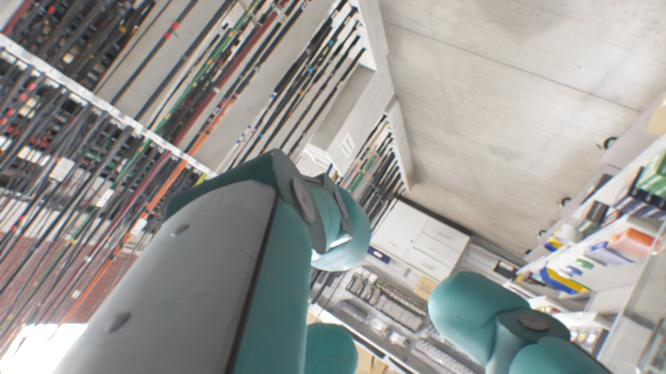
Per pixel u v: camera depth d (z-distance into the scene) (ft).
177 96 11.171
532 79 7.137
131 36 5.535
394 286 21.032
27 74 4.164
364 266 21.717
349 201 0.359
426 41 7.829
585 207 6.557
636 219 3.926
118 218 5.334
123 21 14.681
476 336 0.366
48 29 12.061
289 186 0.212
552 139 8.517
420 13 7.180
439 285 0.419
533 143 9.085
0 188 12.971
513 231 15.969
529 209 12.880
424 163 14.425
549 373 0.300
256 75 7.088
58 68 12.892
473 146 10.936
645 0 4.762
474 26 6.729
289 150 7.980
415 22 7.486
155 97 4.817
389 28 8.112
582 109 7.130
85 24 3.820
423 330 20.124
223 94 7.143
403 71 9.354
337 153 9.333
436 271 19.338
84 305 19.352
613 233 4.334
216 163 6.784
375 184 13.421
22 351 17.901
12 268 15.489
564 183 10.000
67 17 4.214
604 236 4.535
